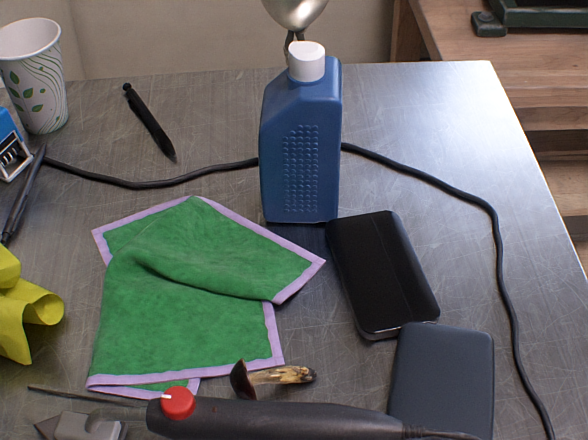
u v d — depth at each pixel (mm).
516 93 1150
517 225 681
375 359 581
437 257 654
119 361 569
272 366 575
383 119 792
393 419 443
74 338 595
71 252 661
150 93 829
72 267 649
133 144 767
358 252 642
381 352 585
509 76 1161
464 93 825
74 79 1659
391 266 631
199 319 600
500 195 709
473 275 639
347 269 629
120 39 1711
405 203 702
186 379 565
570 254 655
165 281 626
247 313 611
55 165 743
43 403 542
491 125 785
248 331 598
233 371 540
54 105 762
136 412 473
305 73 584
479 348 555
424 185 719
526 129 1257
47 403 542
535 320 604
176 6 1661
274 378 546
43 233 678
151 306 603
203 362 574
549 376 565
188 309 605
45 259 656
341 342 592
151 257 619
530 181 723
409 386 533
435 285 632
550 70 1175
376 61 1815
